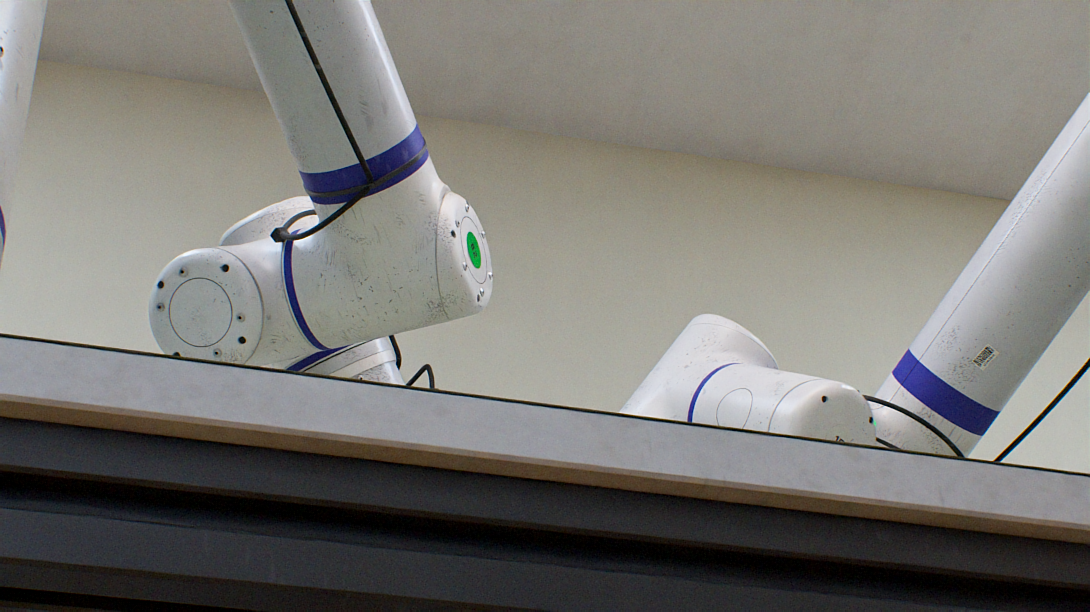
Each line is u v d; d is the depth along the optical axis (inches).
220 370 22.65
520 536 23.39
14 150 28.14
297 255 54.69
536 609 22.53
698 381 61.84
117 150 113.15
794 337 118.85
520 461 23.27
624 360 114.21
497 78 118.40
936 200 129.32
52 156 111.61
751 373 60.52
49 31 113.41
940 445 61.27
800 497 24.32
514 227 117.93
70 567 21.08
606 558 23.76
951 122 123.60
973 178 128.94
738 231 122.77
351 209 52.70
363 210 52.65
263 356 55.25
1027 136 125.13
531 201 119.53
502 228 117.62
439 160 119.46
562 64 117.44
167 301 54.27
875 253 124.91
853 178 128.40
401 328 54.95
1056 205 59.27
